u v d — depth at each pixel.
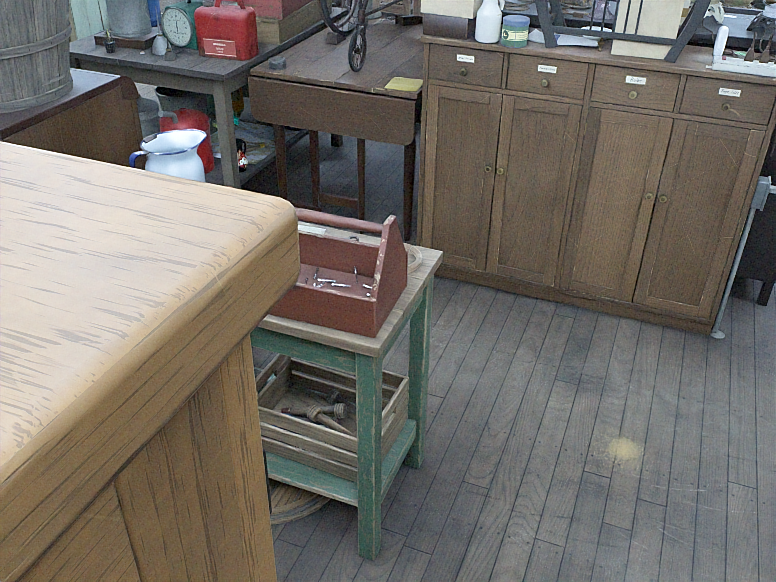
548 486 2.309
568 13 2.860
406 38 3.742
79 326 0.204
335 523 2.180
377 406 1.783
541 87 2.691
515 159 2.872
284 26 3.512
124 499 0.240
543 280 3.095
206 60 3.287
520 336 2.946
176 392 0.221
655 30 2.510
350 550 2.103
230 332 0.244
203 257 0.235
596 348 2.890
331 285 1.825
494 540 2.139
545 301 3.153
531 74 2.680
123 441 0.201
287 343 1.780
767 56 2.397
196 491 0.283
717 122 2.532
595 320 3.044
